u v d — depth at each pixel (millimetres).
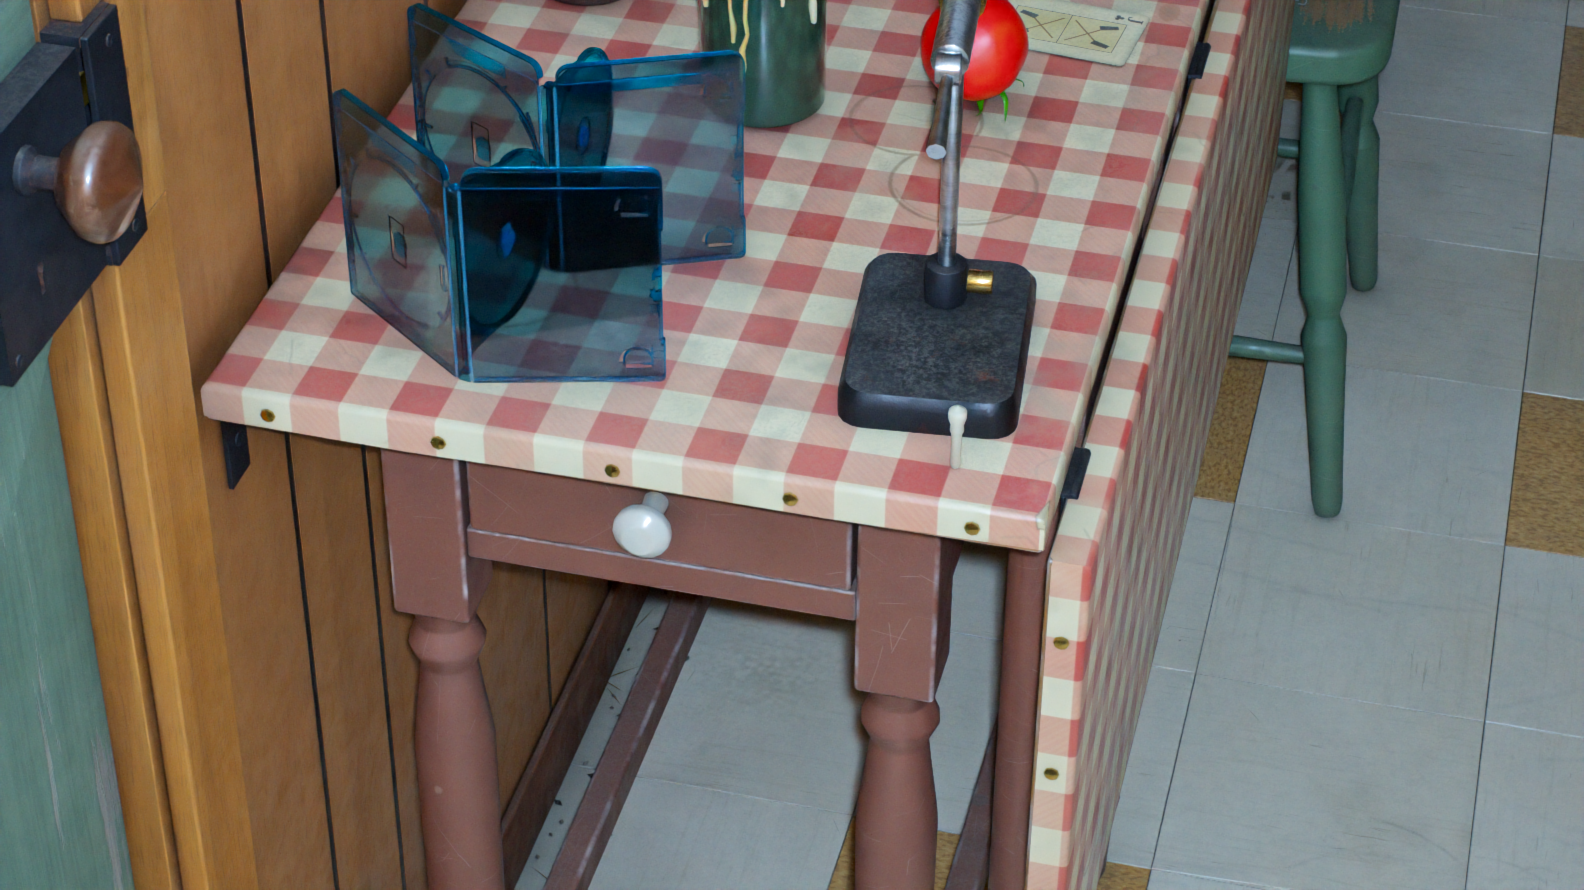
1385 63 2488
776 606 1682
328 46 1720
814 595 1671
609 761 2215
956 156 1570
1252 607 2612
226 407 1595
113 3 1405
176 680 1604
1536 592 2630
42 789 1545
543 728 2385
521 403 1580
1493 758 2468
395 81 1835
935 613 1653
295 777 1851
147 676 1606
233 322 1646
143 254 1479
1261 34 2102
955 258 1609
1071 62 1853
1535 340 2921
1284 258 3027
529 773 2344
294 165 1697
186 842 1673
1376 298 2974
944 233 1597
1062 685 1566
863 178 1750
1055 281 1671
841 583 1658
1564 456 2780
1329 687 2534
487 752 1815
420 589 1733
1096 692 1647
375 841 2020
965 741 2479
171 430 1545
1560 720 2504
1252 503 2723
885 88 1828
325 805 1912
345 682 1913
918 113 1806
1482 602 2619
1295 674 2546
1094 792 1729
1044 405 1582
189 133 1552
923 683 1683
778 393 1589
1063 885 1647
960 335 1599
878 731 1714
